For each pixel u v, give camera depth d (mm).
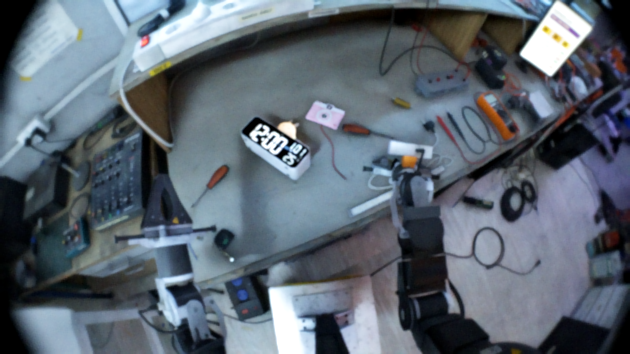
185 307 264
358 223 569
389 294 1232
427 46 819
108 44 470
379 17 888
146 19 456
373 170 531
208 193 588
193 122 667
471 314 1163
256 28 407
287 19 416
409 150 460
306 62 756
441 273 339
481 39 875
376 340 741
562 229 1342
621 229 947
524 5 579
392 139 652
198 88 718
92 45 429
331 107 675
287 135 574
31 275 411
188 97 704
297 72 737
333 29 835
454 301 1202
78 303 1049
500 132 671
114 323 1051
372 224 1375
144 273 1037
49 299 851
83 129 659
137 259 653
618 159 1700
